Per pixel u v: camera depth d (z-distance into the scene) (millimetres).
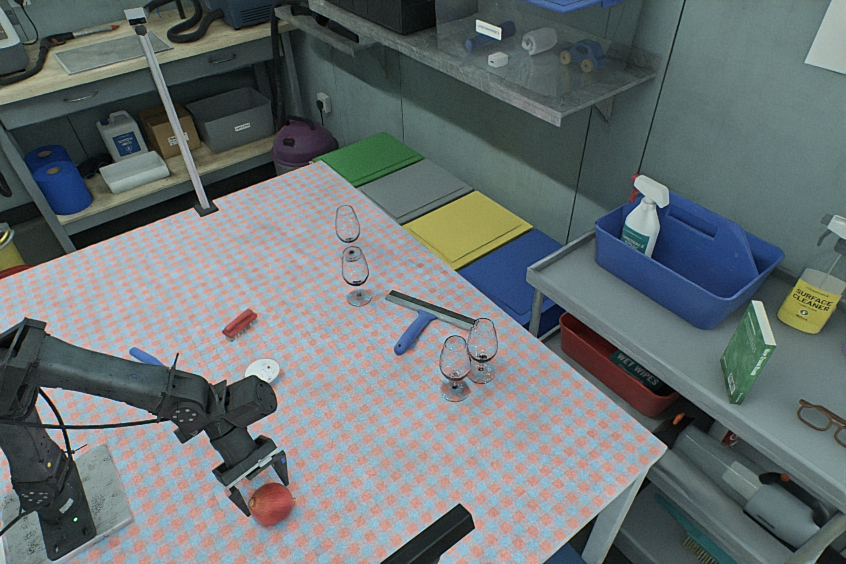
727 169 1369
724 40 1242
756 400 1086
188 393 838
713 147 1373
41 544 961
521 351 1274
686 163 1451
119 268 1534
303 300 1419
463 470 1060
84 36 2735
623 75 1391
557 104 1280
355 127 2897
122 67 2447
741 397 1064
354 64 2617
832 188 1197
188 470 1076
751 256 1171
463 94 2064
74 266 1546
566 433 1113
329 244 1587
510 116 1912
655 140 1496
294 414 1164
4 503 1018
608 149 1636
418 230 1986
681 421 1346
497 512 998
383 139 2493
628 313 1269
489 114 1996
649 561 1497
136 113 3196
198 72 2710
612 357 1500
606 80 1372
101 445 1122
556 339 1650
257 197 1777
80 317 1396
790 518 1147
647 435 1104
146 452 1108
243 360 1277
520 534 968
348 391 1204
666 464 1344
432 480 1047
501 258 1858
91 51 2556
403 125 2504
